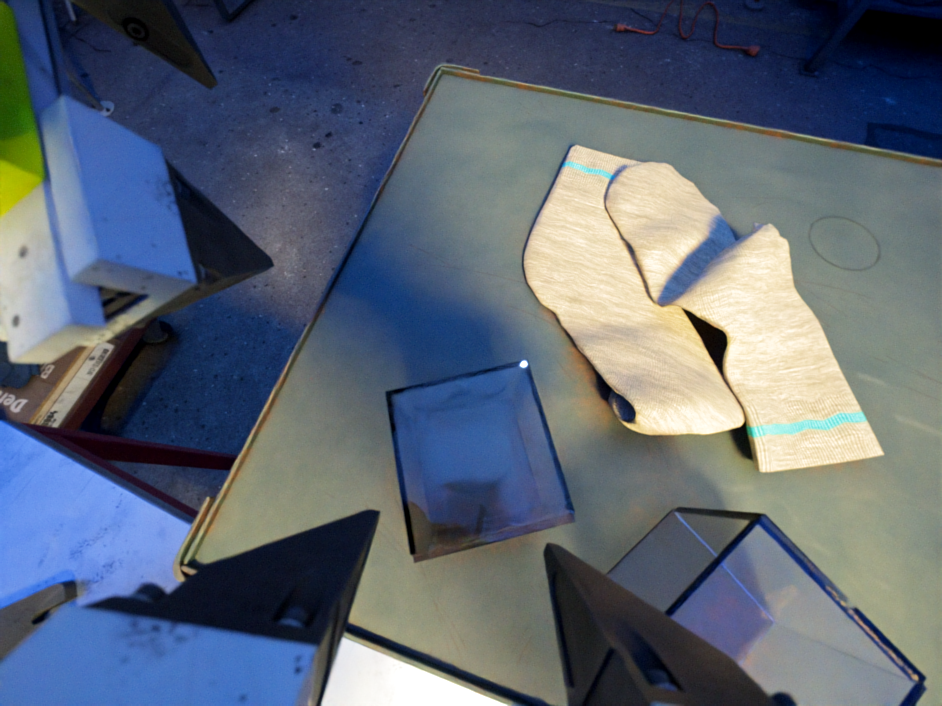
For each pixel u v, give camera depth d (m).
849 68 1.625
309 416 0.262
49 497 0.334
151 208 0.089
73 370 0.937
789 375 0.255
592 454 0.248
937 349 0.269
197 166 1.496
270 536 0.234
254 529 0.236
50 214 0.078
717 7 1.808
